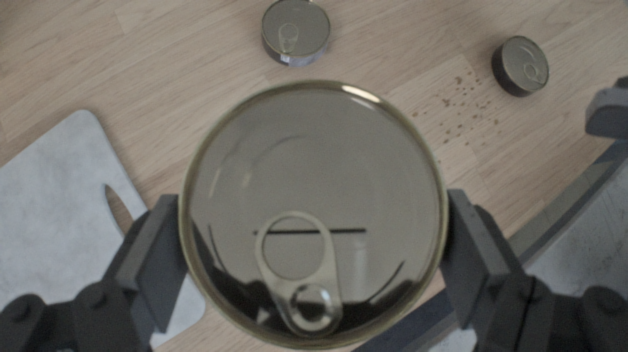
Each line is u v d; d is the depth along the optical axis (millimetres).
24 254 325
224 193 103
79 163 347
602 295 61
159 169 366
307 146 103
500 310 64
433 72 414
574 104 433
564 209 1399
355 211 98
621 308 59
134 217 345
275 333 95
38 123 358
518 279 70
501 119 415
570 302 68
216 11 399
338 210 99
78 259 332
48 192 338
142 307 79
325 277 95
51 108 362
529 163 410
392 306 93
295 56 367
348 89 103
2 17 371
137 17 389
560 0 462
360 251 96
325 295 95
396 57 412
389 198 98
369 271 95
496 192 400
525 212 400
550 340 64
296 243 99
